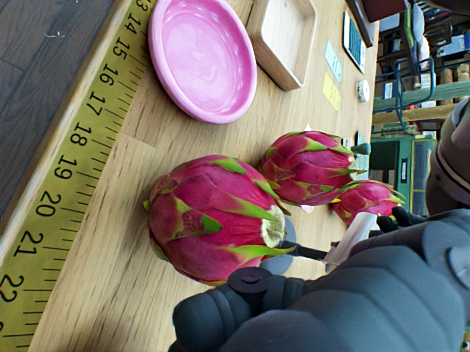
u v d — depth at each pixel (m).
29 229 0.147
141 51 0.203
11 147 0.805
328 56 0.490
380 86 4.576
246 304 0.065
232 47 0.265
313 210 0.424
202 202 0.132
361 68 0.635
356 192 0.421
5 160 0.793
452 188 0.131
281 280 0.069
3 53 0.798
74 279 0.163
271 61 0.305
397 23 4.253
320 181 0.234
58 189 0.158
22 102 0.829
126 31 0.194
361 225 0.272
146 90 0.205
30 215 0.148
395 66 4.790
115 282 0.182
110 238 0.181
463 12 0.086
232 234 0.131
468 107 0.122
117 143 0.187
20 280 0.143
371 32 0.677
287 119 0.369
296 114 0.390
